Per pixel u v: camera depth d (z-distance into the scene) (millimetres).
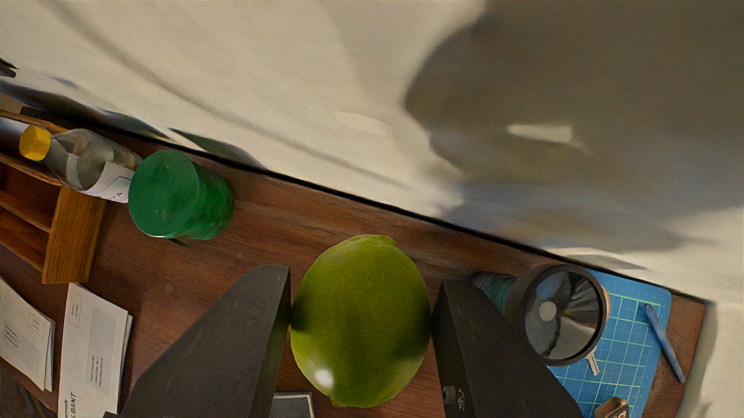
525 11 61
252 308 107
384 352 113
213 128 244
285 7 82
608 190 136
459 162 168
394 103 125
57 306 345
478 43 77
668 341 322
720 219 114
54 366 333
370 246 134
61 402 320
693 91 59
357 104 135
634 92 70
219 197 323
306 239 356
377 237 142
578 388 329
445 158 169
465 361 99
